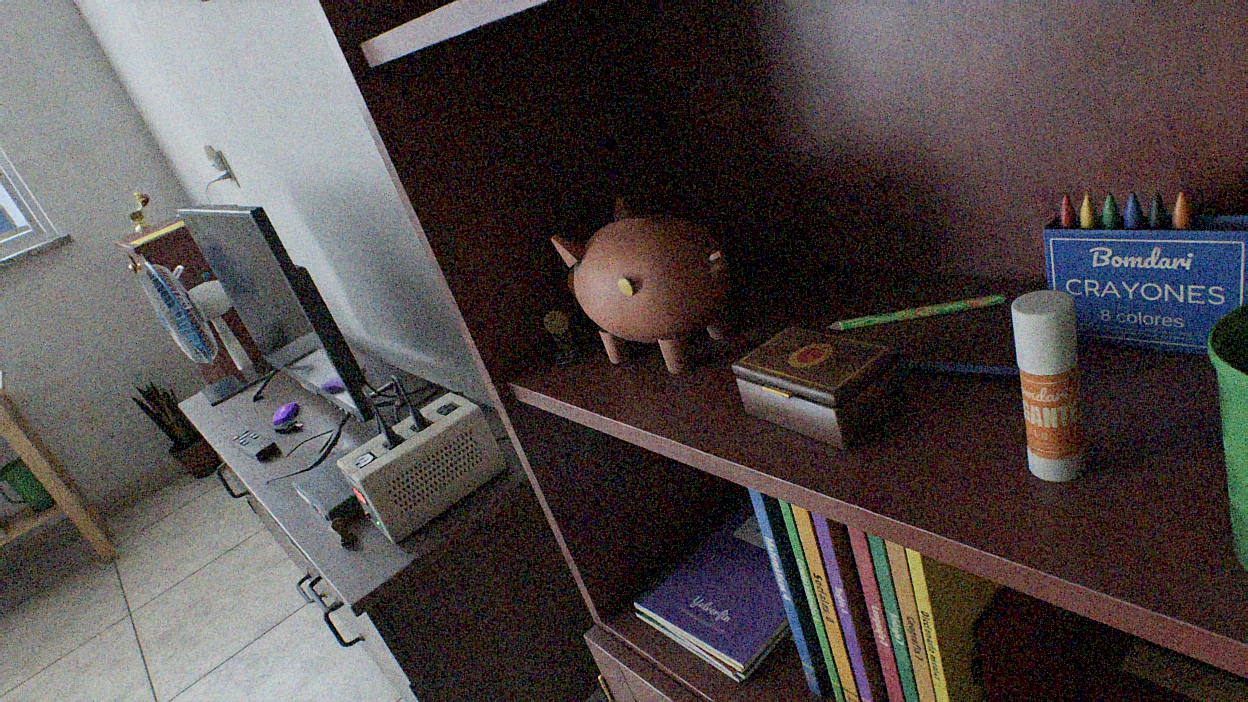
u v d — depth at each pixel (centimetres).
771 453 48.0
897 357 46.4
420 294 160.8
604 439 78.8
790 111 64.2
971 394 46.7
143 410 298.9
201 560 249.9
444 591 116.2
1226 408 28.2
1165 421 39.5
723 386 57.1
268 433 172.1
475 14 44.2
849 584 55.4
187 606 228.1
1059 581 33.5
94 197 284.9
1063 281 46.5
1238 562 31.3
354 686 175.1
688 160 76.5
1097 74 46.1
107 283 291.6
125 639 223.3
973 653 53.6
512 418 71.6
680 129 75.1
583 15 69.4
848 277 66.4
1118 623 32.2
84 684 210.2
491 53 64.6
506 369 70.4
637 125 75.0
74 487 277.0
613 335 64.8
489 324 68.6
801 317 62.7
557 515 76.7
